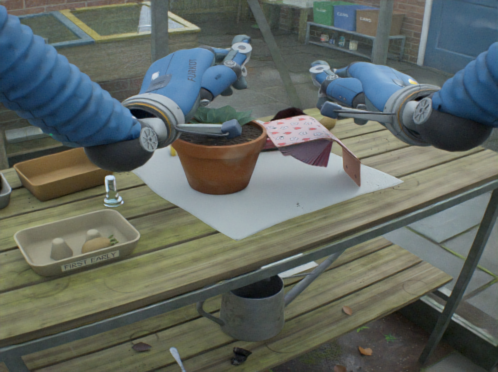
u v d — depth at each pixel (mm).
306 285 1156
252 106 3512
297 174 972
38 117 493
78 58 2192
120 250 699
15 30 419
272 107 3494
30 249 714
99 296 637
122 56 2304
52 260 696
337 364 1438
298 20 6034
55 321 587
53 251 694
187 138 855
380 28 1347
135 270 692
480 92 449
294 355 1067
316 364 1439
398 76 708
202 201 870
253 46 5271
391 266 1369
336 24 5018
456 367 1411
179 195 886
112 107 551
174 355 1049
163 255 727
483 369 1395
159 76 742
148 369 1008
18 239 701
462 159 1063
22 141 2422
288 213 843
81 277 671
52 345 591
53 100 484
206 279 686
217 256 730
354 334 1561
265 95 3740
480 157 1076
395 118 596
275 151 1064
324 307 1213
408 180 964
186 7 6374
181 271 695
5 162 2256
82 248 693
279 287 1129
